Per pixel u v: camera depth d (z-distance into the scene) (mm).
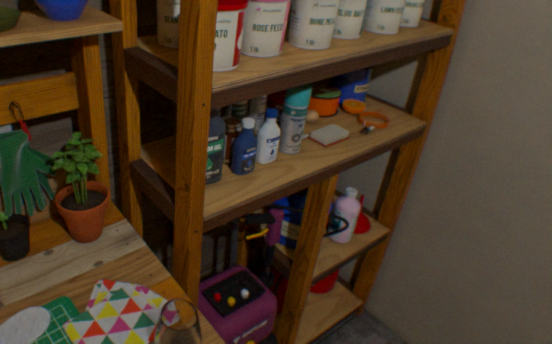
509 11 1113
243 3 798
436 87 1313
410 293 1663
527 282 1247
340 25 1051
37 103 970
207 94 780
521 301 1276
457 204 1409
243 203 997
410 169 1468
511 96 1168
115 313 856
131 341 801
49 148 1161
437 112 1397
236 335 1274
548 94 1085
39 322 838
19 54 1008
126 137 1106
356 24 1047
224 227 1783
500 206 1272
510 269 1281
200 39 716
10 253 971
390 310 1772
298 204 1460
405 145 1462
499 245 1299
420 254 1585
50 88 971
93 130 1000
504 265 1296
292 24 991
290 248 1510
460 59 1281
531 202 1185
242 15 810
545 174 1137
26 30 757
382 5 1086
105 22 820
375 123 1356
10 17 810
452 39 1229
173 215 981
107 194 1020
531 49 1092
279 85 887
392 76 1508
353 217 1469
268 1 862
